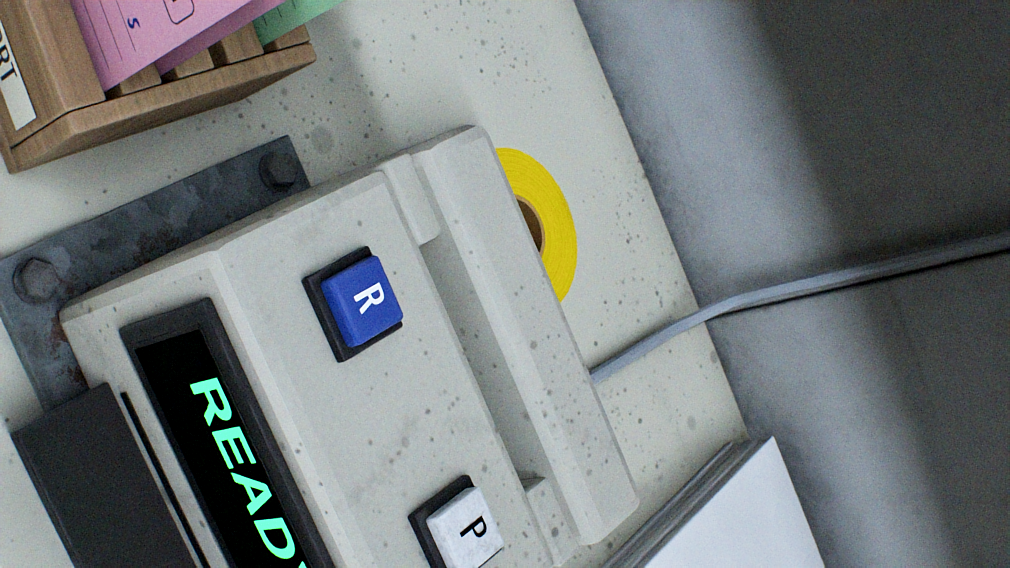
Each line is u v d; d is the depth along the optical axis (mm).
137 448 460
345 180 438
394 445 424
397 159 449
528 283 466
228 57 485
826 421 723
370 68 605
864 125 644
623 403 683
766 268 710
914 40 611
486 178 461
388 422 425
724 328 742
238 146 546
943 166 626
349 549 408
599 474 473
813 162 669
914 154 633
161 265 419
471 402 451
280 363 400
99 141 484
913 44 613
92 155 498
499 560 446
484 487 448
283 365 401
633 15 702
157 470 458
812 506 750
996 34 585
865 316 684
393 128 608
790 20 647
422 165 450
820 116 657
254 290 398
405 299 439
